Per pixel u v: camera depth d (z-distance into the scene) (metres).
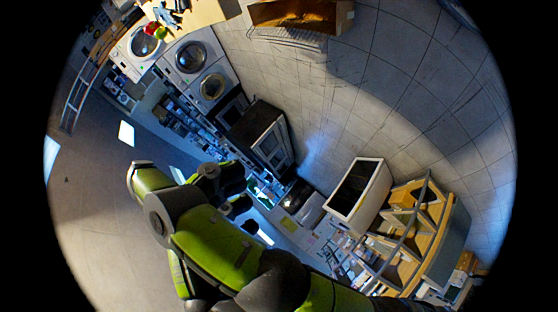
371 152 1.430
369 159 1.495
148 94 2.726
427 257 0.505
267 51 1.239
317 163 3.269
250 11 0.589
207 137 5.614
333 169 2.808
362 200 1.228
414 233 0.883
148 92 2.688
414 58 0.376
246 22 0.954
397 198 1.235
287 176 4.746
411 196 1.108
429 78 0.375
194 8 0.122
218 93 2.155
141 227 1.089
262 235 4.590
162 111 3.248
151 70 1.791
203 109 2.143
